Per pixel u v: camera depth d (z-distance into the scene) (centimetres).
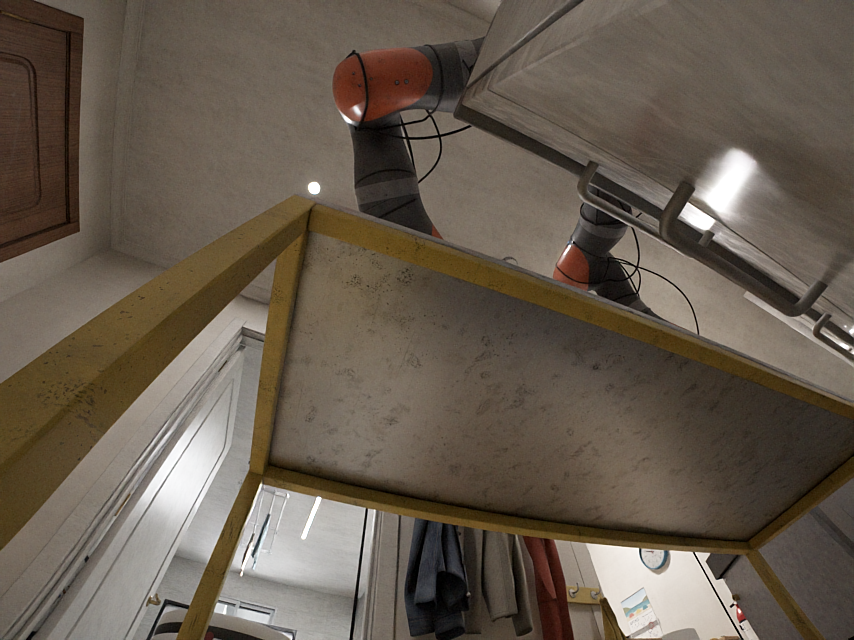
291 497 335.0
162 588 369.1
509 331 43.9
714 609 204.3
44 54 118.2
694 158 15.2
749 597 97.5
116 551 102.7
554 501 61.3
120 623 117.7
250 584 416.2
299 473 56.3
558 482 58.6
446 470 56.5
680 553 245.2
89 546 89.8
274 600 411.9
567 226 208.9
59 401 9.2
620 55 9.3
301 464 55.8
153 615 342.8
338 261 39.4
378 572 115.8
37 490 8.4
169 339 14.6
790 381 45.8
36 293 151.3
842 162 7.6
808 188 10.4
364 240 35.7
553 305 39.4
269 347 41.9
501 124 40.3
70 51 127.1
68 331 143.3
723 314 238.7
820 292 25.0
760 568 69.0
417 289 41.1
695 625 210.9
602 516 64.4
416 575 115.7
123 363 11.6
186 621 34.2
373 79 58.2
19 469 7.6
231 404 209.0
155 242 210.8
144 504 118.2
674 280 225.7
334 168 192.6
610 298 102.8
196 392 152.8
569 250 102.7
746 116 8.5
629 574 279.4
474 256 38.7
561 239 212.8
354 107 61.8
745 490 63.1
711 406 50.9
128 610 123.3
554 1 12.9
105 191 184.4
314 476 57.0
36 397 9.0
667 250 215.6
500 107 29.1
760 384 45.9
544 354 45.6
